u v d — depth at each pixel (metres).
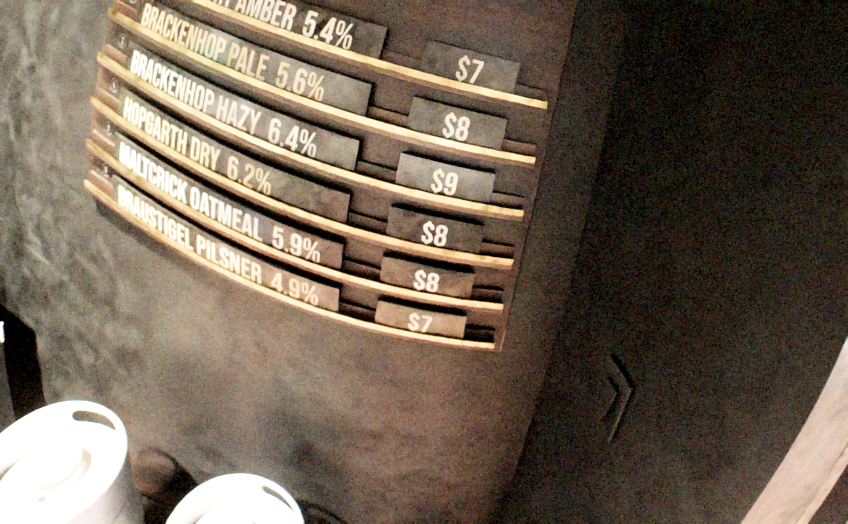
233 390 0.258
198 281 0.316
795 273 0.184
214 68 0.399
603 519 0.150
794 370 0.138
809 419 0.104
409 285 0.426
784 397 0.129
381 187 0.448
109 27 0.340
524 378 0.451
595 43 0.621
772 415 0.126
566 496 0.219
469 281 0.454
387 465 0.302
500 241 0.498
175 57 0.391
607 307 0.389
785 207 0.220
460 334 0.425
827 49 0.232
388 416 0.353
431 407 0.386
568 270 0.526
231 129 0.390
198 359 0.253
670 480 0.142
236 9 0.432
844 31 0.221
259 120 0.414
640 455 0.190
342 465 0.269
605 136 0.588
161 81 0.361
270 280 0.355
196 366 0.244
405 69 0.494
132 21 0.349
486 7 0.569
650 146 0.443
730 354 0.193
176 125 0.358
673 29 0.477
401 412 0.365
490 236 0.496
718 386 0.182
